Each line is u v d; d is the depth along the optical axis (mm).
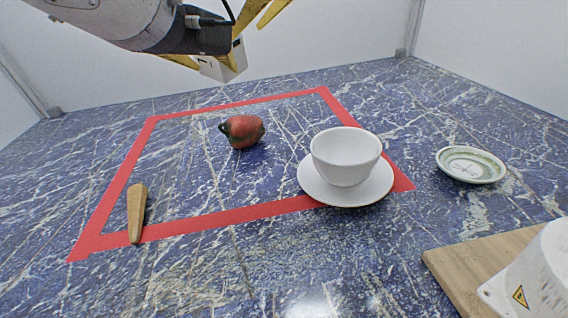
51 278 342
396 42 899
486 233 325
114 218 420
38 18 680
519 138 471
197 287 309
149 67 803
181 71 827
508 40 576
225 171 489
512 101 580
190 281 317
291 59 868
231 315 280
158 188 470
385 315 263
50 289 329
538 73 530
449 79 715
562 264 198
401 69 818
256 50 830
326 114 629
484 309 244
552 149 437
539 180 385
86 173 536
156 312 291
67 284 332
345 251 326
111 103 849
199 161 526
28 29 690
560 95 500
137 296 309
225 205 416
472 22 656
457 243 302
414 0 814
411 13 837
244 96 781
